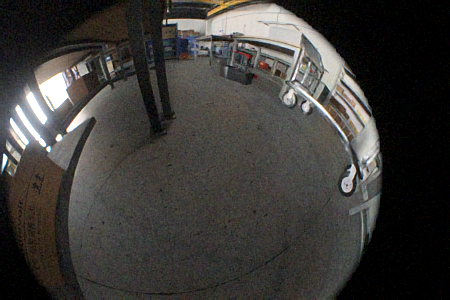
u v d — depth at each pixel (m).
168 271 0.219
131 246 0.246
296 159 0.400
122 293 0.154
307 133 0.543
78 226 0.245
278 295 0.130
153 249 0.248
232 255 0.240
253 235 0.263
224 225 0.283
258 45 0.760
